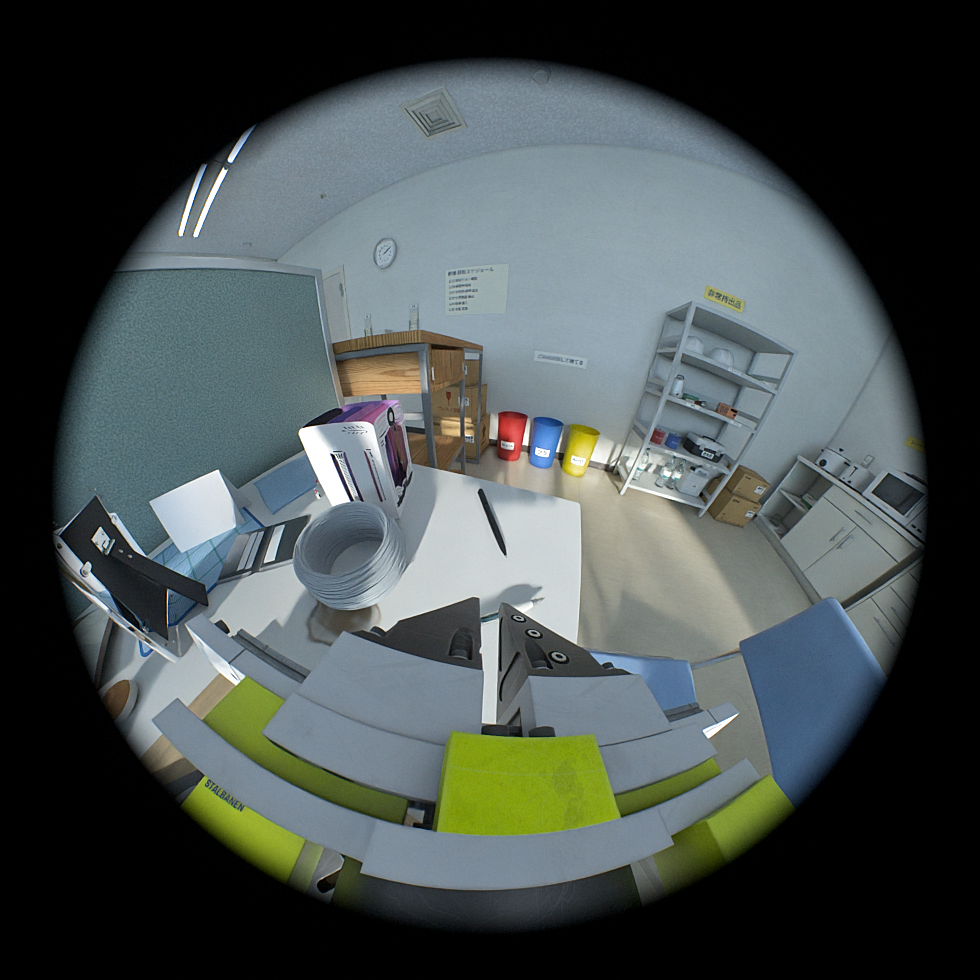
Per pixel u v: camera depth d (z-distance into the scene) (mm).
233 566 171
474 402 1617
